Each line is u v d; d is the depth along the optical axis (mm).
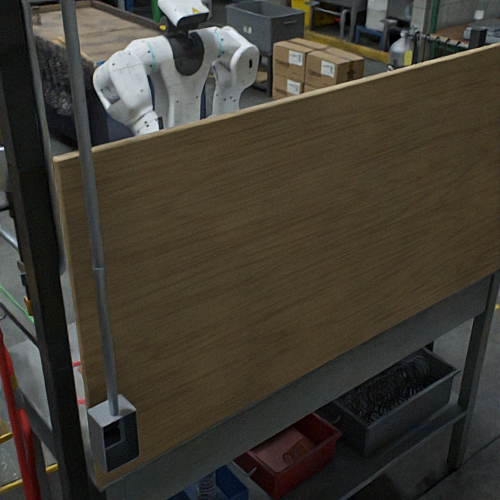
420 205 1818
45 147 1158
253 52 2301
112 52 4710
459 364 3257
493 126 1888
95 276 1144
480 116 1830
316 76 5900
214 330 1509
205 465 1724
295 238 1558
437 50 5087
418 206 1814
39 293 1243
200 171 1312
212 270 1434
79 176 1156
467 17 5303
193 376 1524
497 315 3593
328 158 1523
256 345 1619
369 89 1520
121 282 1298
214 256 1422
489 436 2875
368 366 2028
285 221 1515
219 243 1416
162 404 1497
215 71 2425
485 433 2888
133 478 1577
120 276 1291
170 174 1271
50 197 1201
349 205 1633
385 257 1810
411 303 1982
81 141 1032
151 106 2081
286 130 1411
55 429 1417
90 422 1307
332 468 2322
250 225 1452
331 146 1514
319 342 1773
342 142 1532
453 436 2661
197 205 1340
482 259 2142
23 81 1077
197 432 1607
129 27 5304
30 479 1492
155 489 1640
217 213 1381
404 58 5006
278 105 1371
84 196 1177
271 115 1370
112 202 1216
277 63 6210
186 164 1285
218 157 1327
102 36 5062
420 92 1635
